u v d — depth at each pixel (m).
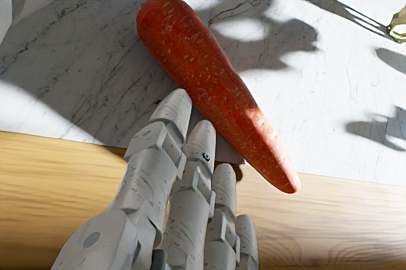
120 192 0.084
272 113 0.277
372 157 0.319
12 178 0.172
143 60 0.237
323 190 0.274
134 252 0.069
